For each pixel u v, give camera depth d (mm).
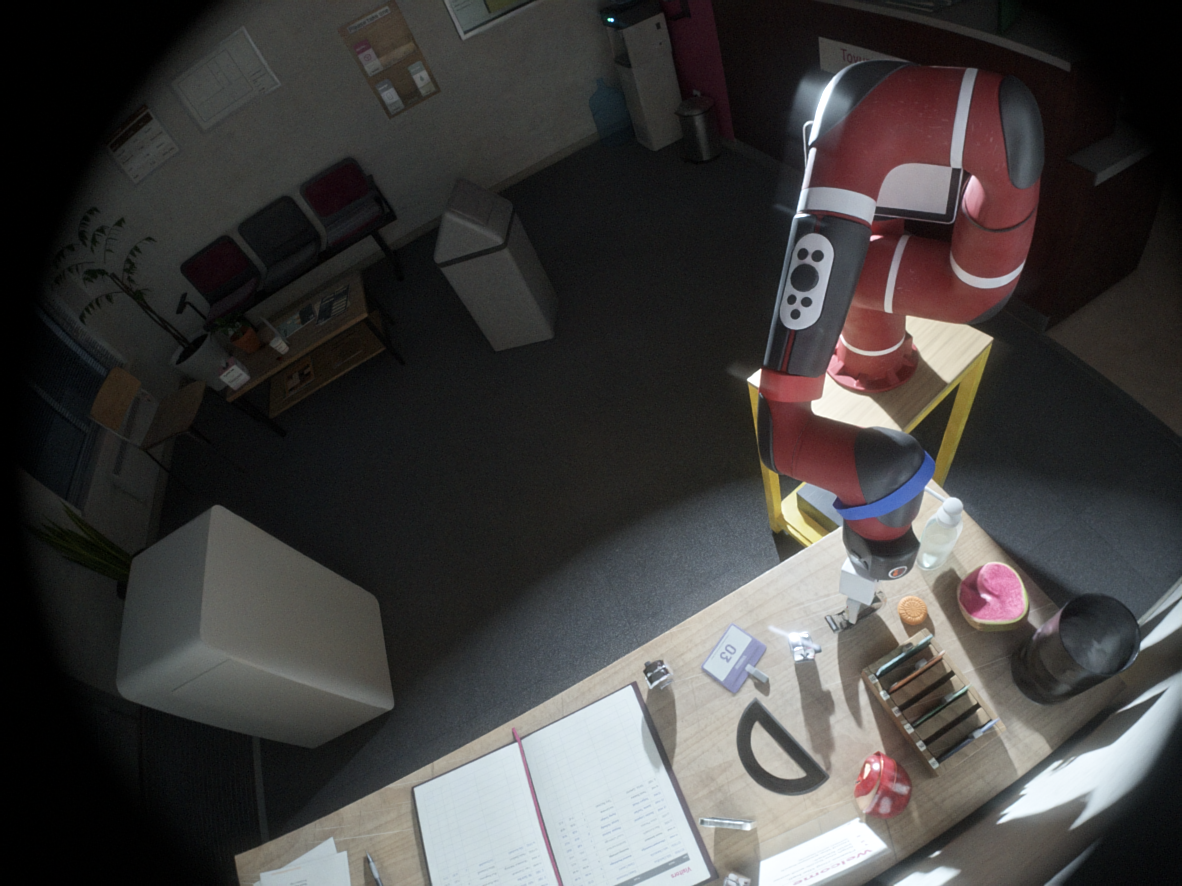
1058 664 580
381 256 4140
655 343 2671
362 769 1845
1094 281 1962
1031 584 778
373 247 4076
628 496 2197
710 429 2271
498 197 2558
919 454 567
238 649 1380
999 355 2062
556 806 790
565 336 2907
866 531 628
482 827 799
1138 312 1966
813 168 584
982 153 498
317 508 2708
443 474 2577
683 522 2057
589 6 3526
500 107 3775
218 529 1544
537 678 1871
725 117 3396
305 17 2871
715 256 2929
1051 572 1566
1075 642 679
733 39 2820
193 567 1430
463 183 2464
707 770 772
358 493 2678
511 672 1910
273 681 1485
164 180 3096
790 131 2868
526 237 2734
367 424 2978
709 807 742
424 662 2031
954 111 484
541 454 2468
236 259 3562
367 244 4039
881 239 879
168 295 3588
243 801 1877
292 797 1846
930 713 672
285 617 1639
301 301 4089
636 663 895
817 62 2358
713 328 2612
